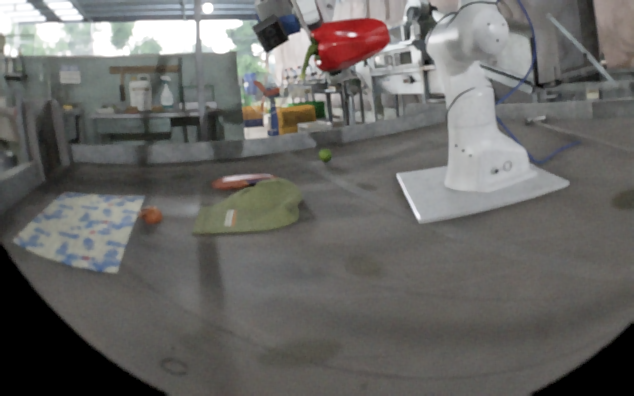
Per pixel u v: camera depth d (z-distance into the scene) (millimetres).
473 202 573
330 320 279
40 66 1933
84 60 2163
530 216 468
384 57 3942
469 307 267
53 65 2005
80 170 833
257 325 261
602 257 258
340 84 5399
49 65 1983
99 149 994
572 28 2467
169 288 310
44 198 488
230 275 378
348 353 214
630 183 429
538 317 203
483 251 396
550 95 2010
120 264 336
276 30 499
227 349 203
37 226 325
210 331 232
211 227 548
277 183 720
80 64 2139
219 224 565
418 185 737
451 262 385
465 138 675
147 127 1977
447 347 202
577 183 540
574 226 377
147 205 637
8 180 371
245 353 202
